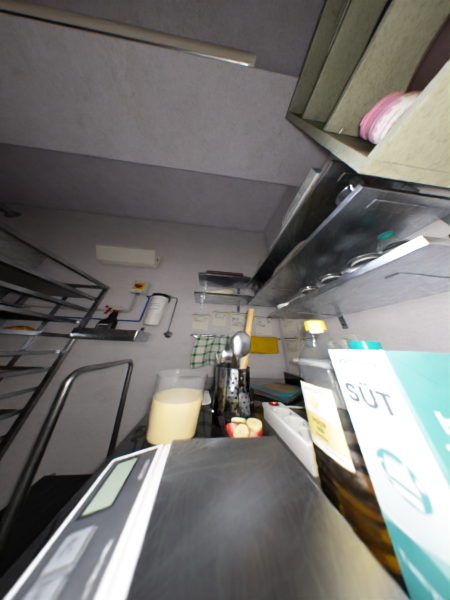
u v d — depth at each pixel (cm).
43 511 41.8
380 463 12.3
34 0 58.1
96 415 67.9
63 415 66.7
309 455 20.8
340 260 50.5
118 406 70.5
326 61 34.7
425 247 18.8
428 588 9.1
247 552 9.4
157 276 116.8
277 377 85.7
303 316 59.8
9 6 45.6
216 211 145.5
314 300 40.2
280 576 8.5
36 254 94.6
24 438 61.5
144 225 151.6
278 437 28.0
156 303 90.5
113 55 51.3
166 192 129.4
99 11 59.6
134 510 12.1
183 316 100.3
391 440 11.6
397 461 11.1
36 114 65.5
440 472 9.0
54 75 55.6
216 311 105.2
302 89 49.8
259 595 7.8
